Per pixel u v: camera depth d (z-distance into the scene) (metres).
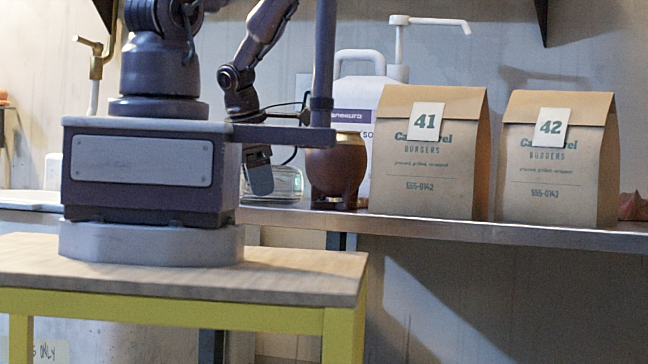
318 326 1.251
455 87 1.874
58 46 2.732
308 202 2.128
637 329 2.188
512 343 2.289
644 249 1.633
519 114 1.832
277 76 2.496
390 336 2.394
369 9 2.410
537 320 2.269
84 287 1.262
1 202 2.086
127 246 1.417
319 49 1.472
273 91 2.500
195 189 1.435
